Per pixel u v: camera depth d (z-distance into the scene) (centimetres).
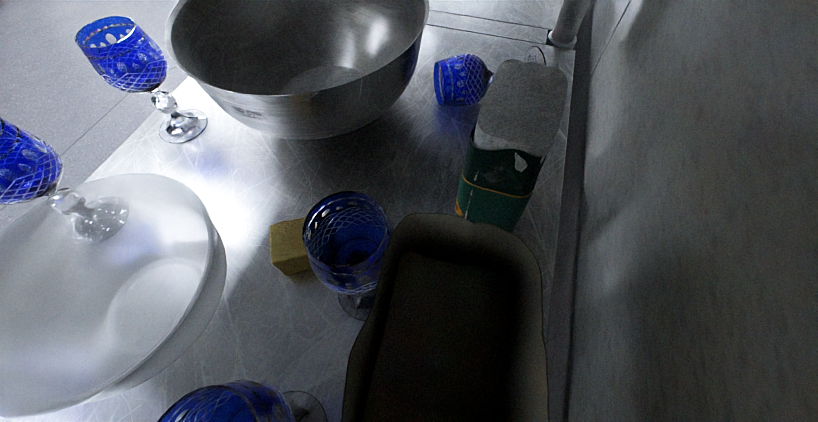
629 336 24.7
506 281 21.8
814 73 15.5
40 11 114.5
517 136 24.2
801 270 13.8
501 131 24.4
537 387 14.4
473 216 32.9
